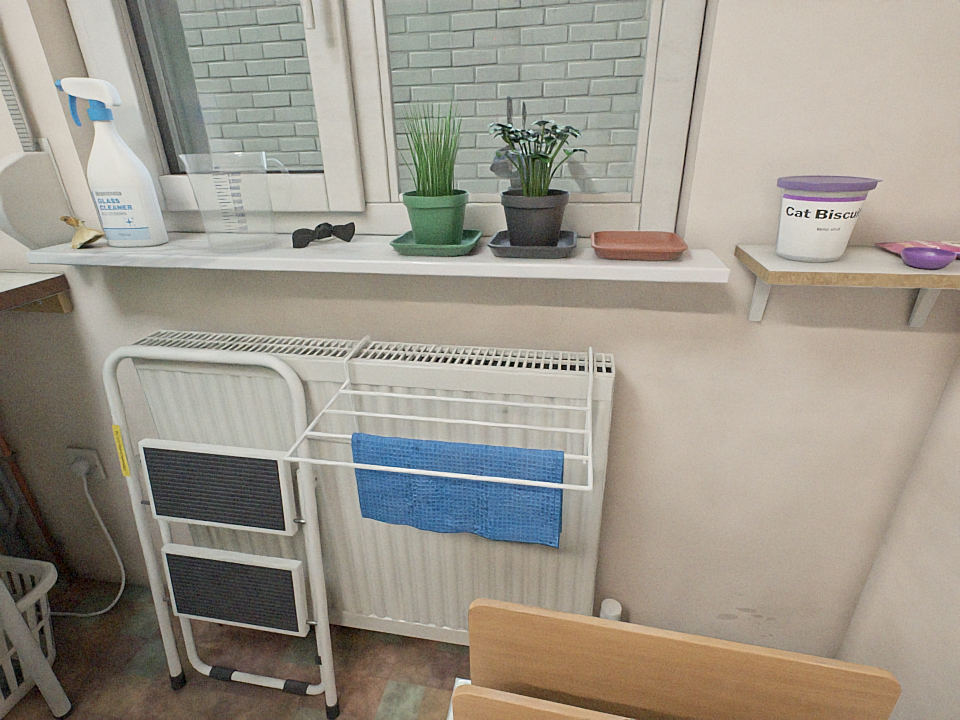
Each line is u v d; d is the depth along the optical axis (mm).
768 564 1013
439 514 732
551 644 334
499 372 818
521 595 1017
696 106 761
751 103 705
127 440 989
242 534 1096
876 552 956
